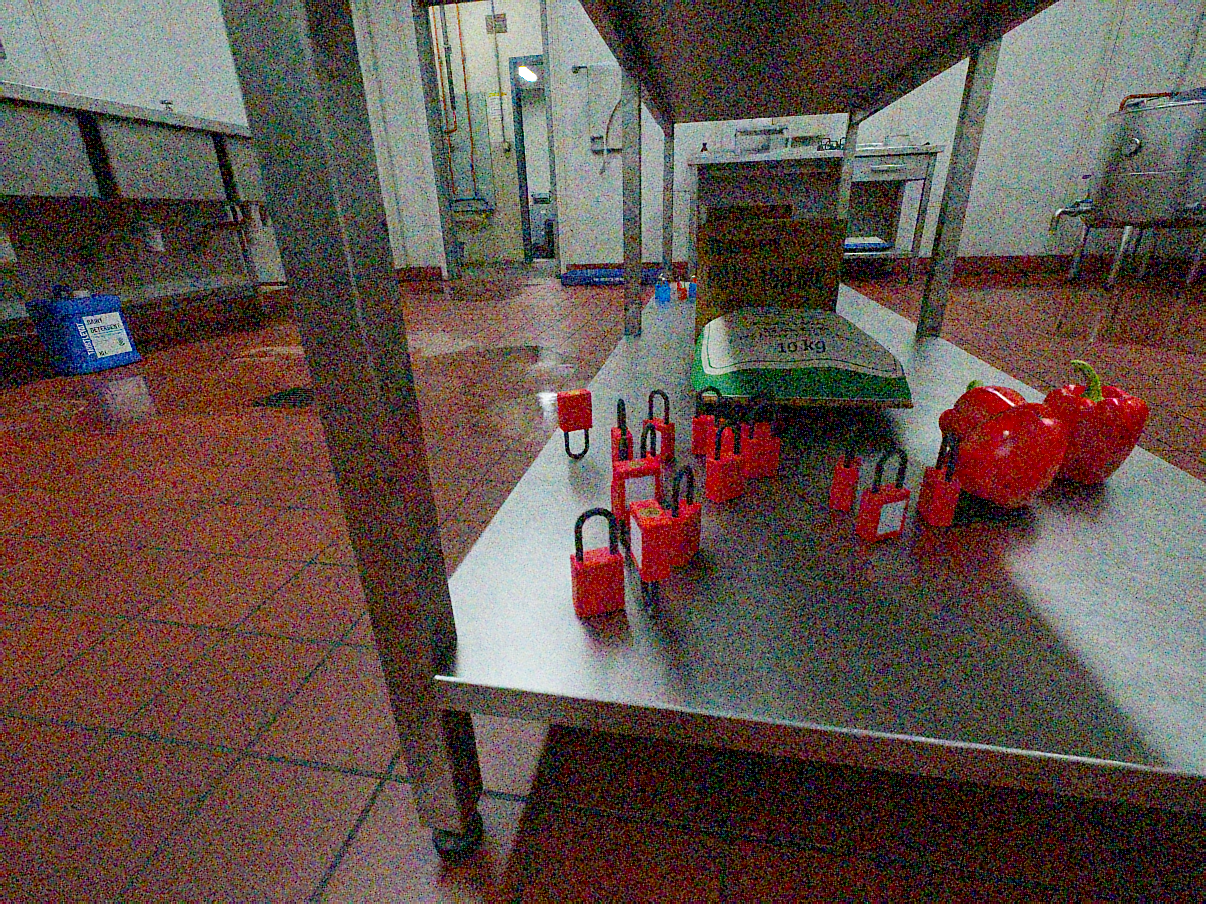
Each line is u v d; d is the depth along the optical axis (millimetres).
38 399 1768
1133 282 3442
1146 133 2939
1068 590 433
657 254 4542
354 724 579
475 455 1233
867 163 3500
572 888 431
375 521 326
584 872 441
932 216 4083
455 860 452
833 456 681
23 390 1878
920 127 3886
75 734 578
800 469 650
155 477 1177
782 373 787
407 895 430
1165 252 3605
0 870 456
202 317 2965
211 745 561
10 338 2153
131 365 2179
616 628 409
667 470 659
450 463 1196
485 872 443
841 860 443
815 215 4220
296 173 254
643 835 466
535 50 5844
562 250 4669
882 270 4271
